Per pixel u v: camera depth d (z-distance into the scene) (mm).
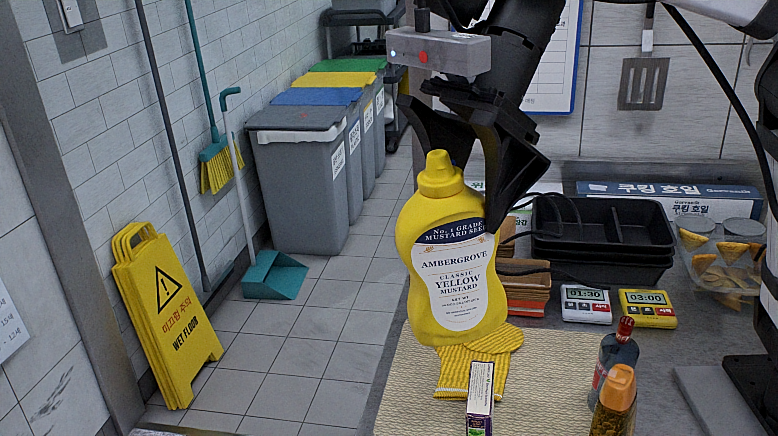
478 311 570
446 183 508
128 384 1917
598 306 869
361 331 2315
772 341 610
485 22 523
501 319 592
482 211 526
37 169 1518
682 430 691
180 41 2161
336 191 2707
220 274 2444
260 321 2410
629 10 1043
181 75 2177
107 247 1821
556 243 925
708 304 862
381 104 3487
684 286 933
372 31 4886
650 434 689
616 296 922
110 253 1836
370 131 3271
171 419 1974
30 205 1526
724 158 1126
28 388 1545
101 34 1756
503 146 483
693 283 896
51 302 1609
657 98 1060
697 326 849
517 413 723
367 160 3249
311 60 3507
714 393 720
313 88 3005
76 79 1665
